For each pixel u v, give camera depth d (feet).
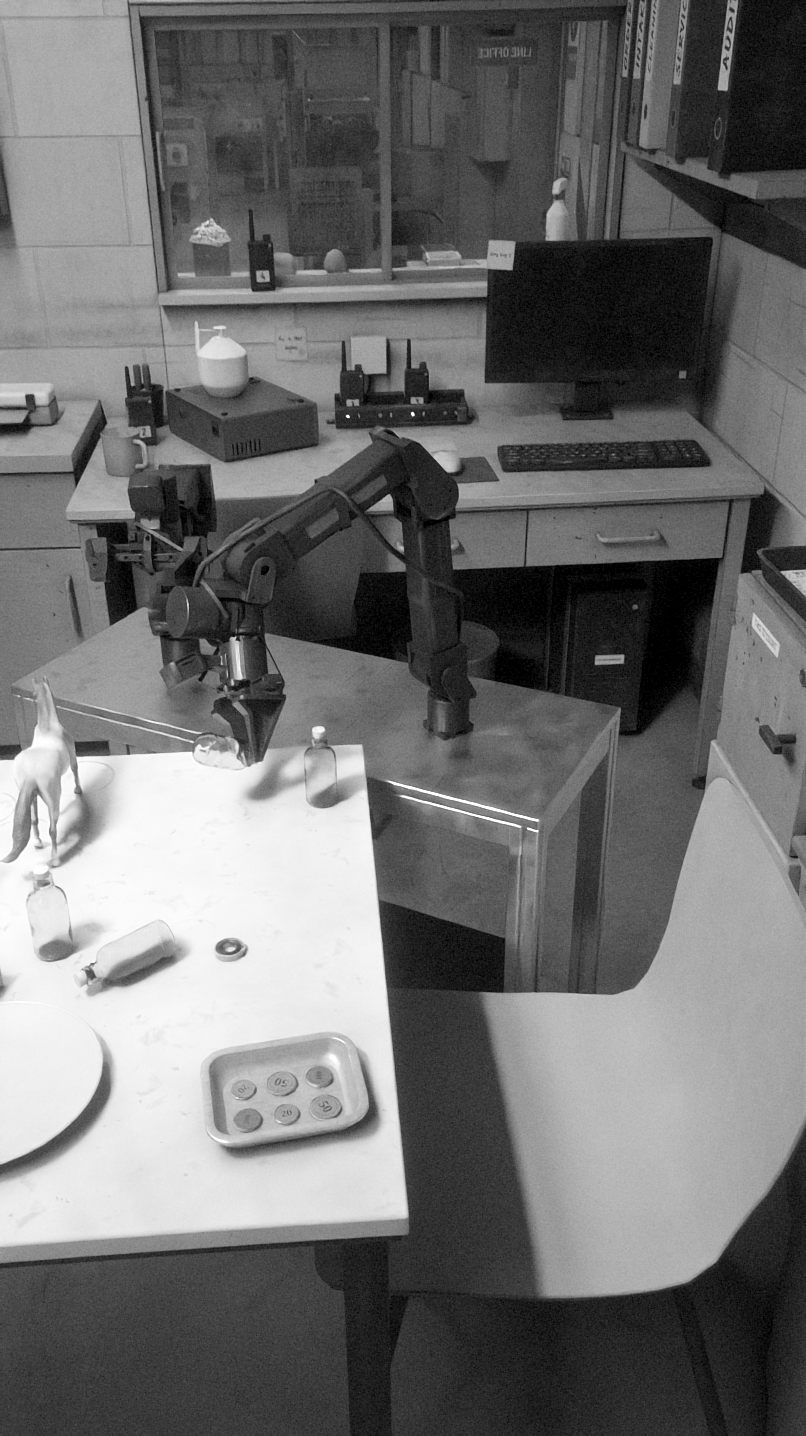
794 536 8.595
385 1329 3.559
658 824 9.169
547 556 8.608
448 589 5.343
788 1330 5.023
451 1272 4.191
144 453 8.701
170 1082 3.678
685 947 4.966
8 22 8.951
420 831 9.133
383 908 6.988
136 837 4.804
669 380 10.392
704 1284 5.849
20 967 4.148
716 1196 4.277
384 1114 3.552
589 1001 5.336
